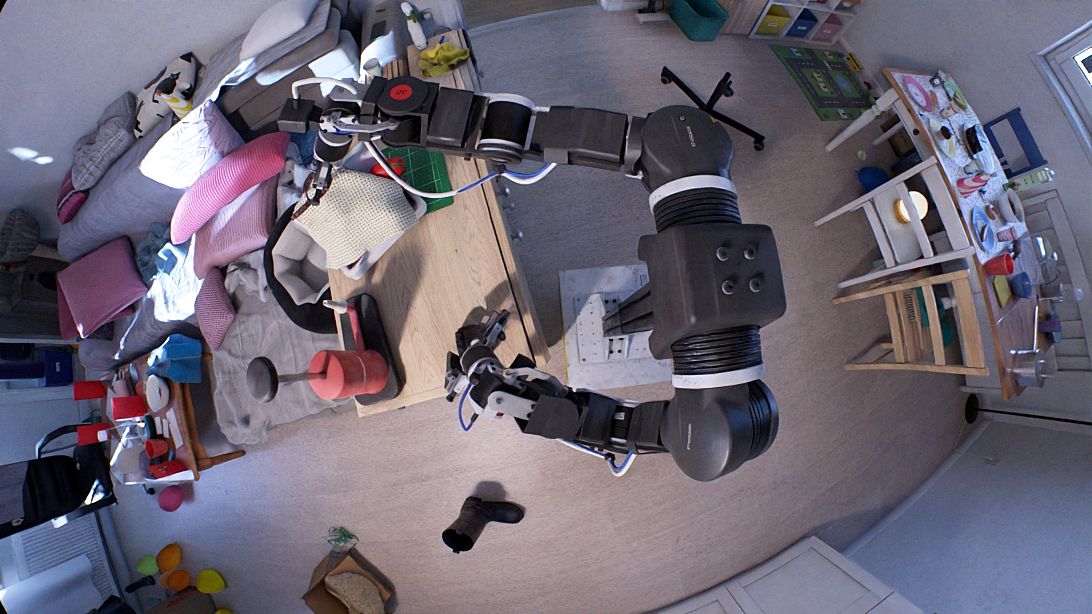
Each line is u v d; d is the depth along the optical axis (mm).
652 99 1663
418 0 1318
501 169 410
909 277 1076
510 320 655
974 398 1392
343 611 1211
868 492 1365
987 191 832
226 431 988
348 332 630
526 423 466
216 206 924
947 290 1523
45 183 774
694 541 1375
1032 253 792
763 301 276
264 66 863
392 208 592
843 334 1496
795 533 1355
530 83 1678
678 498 1410
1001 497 840
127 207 904
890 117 1706
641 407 456
